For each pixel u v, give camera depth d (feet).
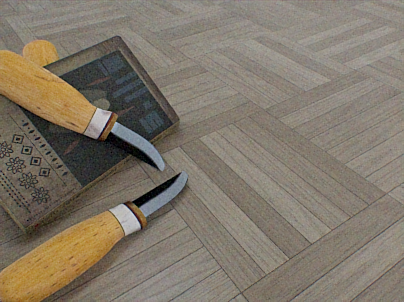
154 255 0.885
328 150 1.172
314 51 1.720
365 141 1.203
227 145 1.200
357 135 1.228
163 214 0.982
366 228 0.936
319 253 0.881
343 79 1.515
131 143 1.064
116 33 1.922
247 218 0.966
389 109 1.342
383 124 1.273
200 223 0.956
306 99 1.405
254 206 0.997
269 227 0.942
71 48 1.788
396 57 1.653
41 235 0.937
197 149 1.187
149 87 1.207
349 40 1.803
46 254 0.792
